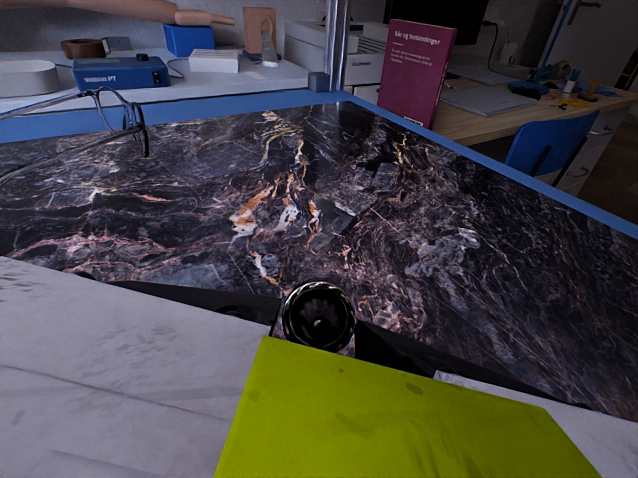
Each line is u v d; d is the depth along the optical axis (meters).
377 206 0.298
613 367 0.183
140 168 0.325
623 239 0.282
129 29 0.947
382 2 1.306
